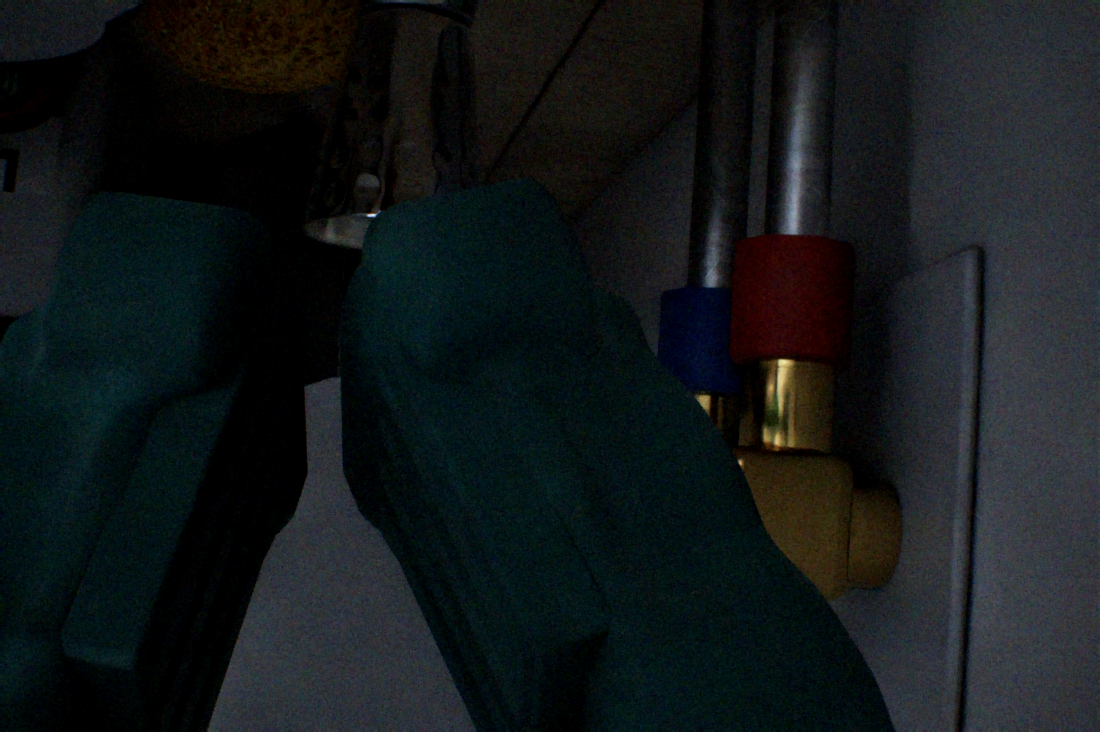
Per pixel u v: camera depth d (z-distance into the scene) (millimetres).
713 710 116
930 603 367
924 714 363
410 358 135
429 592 141
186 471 126
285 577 829
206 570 128
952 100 396
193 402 131
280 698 821
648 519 128
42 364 133
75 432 129
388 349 137
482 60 604
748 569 125
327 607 831
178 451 127
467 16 461
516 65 607
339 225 473
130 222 133
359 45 453
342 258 592
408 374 134
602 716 122
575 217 826
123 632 115
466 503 126
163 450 127
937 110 405
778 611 122
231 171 652
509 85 630
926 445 379
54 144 571
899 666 380
